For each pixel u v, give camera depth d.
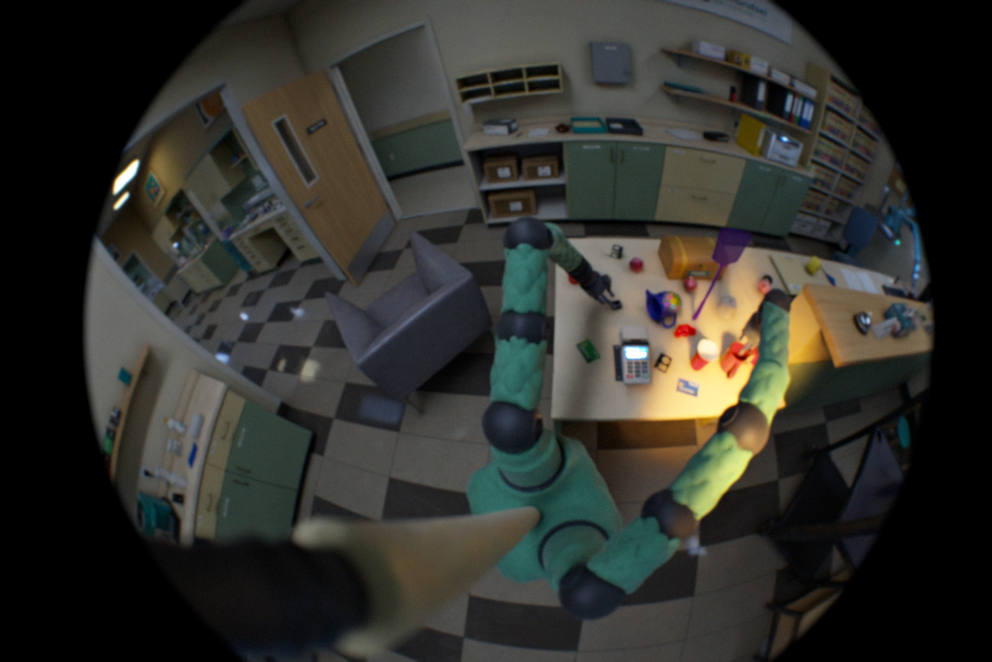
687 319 0.967
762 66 0.878
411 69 2.529
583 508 0.548
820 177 1.347
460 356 1.932
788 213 1.734
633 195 2.118
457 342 1.507
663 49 1.216
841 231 1.647
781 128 1.368
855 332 0.430
